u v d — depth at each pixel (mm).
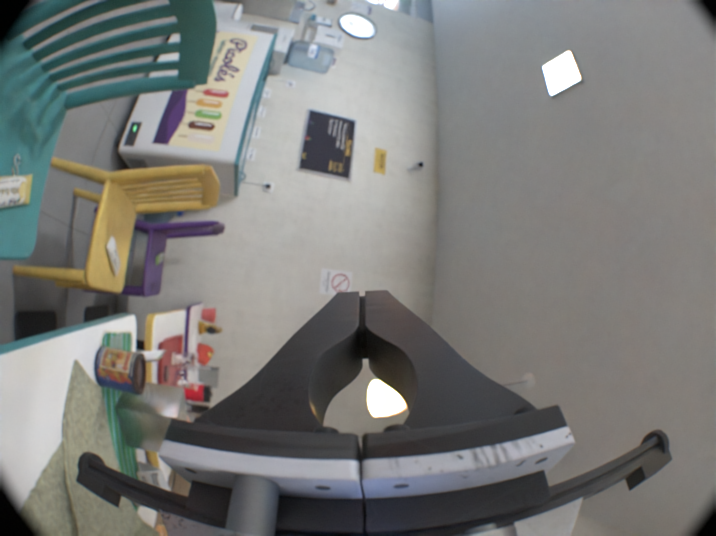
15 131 259
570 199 1625
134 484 52
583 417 1308
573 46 1474
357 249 2665
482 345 2216
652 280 1080
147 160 1556
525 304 1895
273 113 2481
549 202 1784
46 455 163
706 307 749
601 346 1318
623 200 1270
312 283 2492
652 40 845
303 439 53
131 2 260
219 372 2142
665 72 845
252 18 2450
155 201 1187
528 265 1914
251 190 2366
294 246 2463
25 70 206
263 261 2359
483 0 2385
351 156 2720
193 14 362
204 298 2159
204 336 2129
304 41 2651
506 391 70
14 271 602
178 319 1173
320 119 2639
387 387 1320
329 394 97
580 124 1529
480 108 2498
